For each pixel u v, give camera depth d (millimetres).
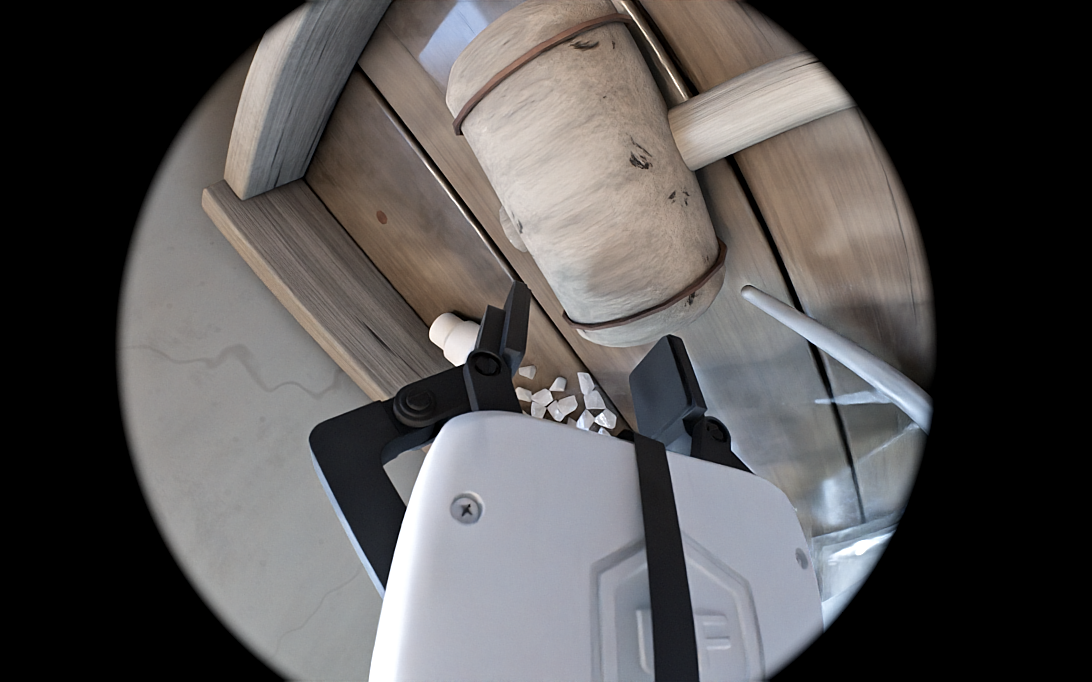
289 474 320
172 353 276
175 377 274
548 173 136
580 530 63
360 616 323
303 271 304
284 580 289
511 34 113
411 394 91
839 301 190
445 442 68
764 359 235
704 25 143
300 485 324
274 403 328
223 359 306
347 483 74
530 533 60
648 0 146
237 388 309
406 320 363
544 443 73
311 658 278
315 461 77
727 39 143
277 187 304
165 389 266
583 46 116
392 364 340
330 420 82
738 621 60
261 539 287
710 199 192
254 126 215
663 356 144
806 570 74
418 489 64
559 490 67
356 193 308
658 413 136
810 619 65
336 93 243
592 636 51
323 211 331
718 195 189
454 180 258
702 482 80
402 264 339
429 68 212
